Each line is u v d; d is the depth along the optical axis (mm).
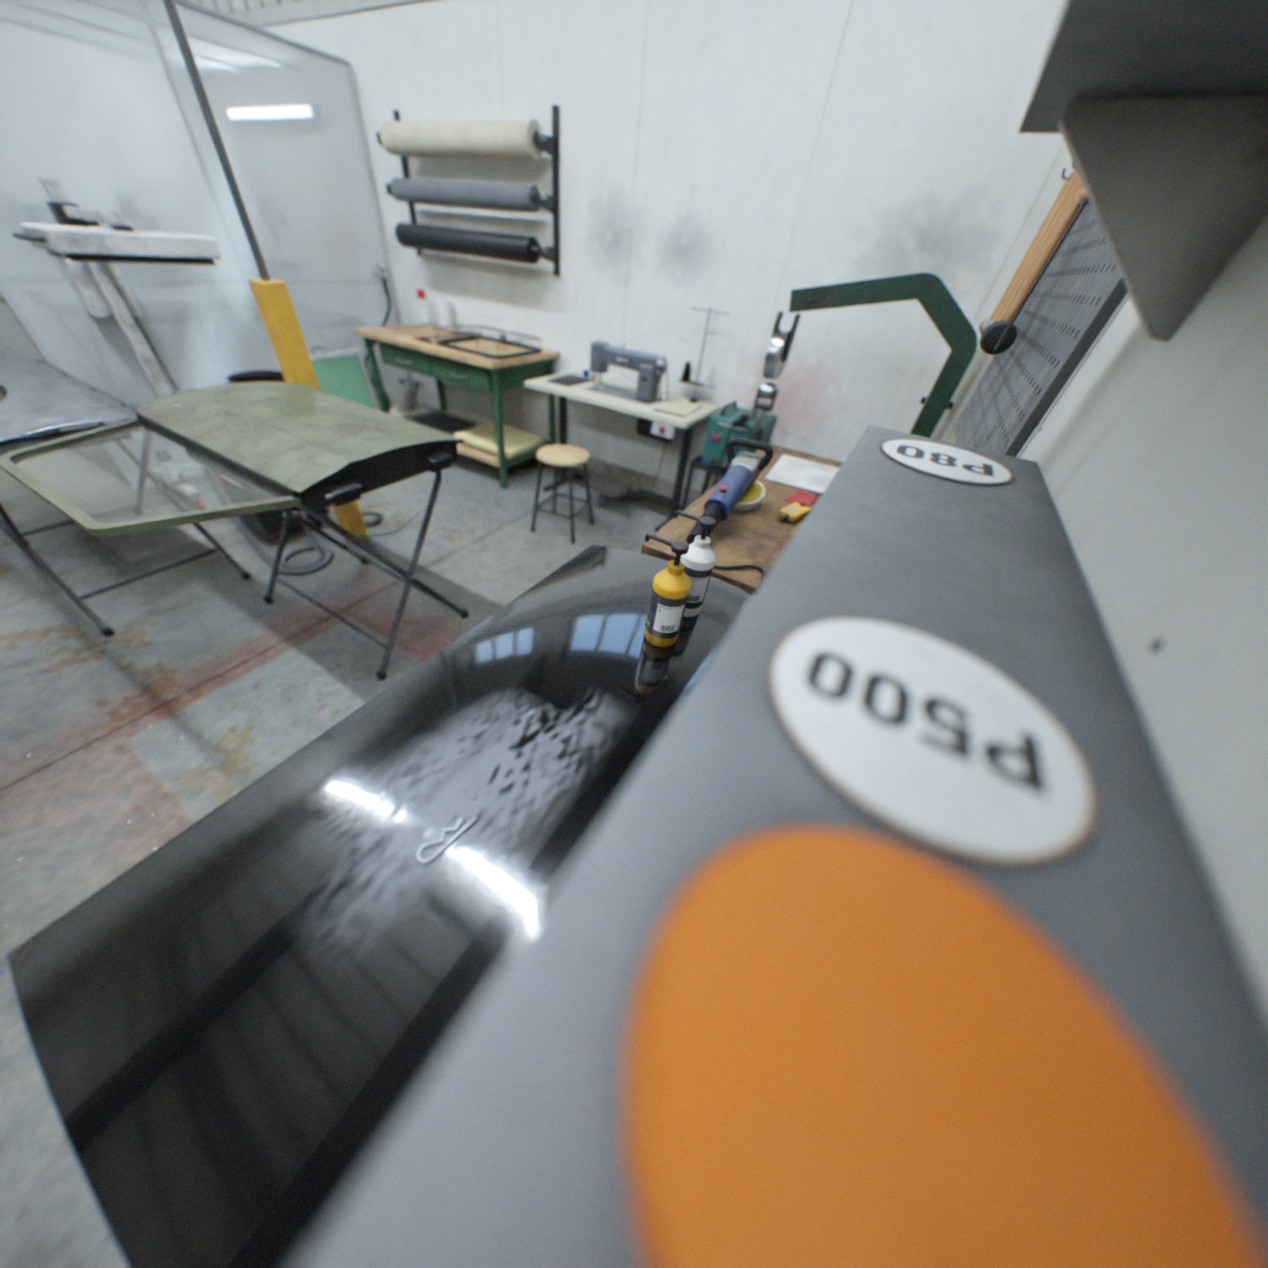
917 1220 88
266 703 1735
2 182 2090
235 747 1583
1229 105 337
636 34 2152
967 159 1828
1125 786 206
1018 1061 107
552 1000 132
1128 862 178
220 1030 385
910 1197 90
